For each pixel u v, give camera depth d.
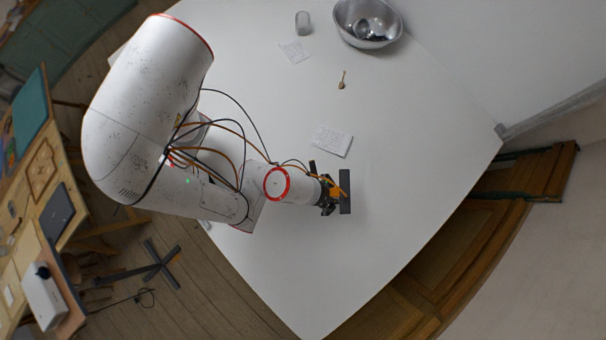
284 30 0.933
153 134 0.235
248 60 0.900
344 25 0.937
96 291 1.418
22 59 1.216
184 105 0.274
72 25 1.499
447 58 0.874
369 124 0.856
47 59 1.488
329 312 0.730
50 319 0.472
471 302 0.797
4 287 0.697
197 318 1.435
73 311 0.564
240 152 0.827
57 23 1.335
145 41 0.208
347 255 0.769
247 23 0.940
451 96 0.893
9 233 0.756
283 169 0.527
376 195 0.809
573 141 0.779
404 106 0.875
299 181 0.545
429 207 0.804
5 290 0.687
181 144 0.569
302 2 0.971
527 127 0.708
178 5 0.972
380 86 0.889
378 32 0.884
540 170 0.924
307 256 0.766
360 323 1.234
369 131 0.851
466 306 0.803
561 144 0.850
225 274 1.509
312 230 0.783
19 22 0.953
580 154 0.753
